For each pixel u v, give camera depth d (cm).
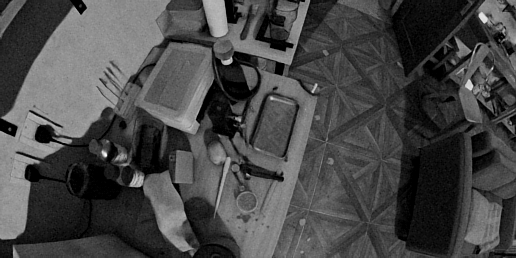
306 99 53.4
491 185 65.0
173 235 37.9
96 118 44.9
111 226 40.2
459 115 102.1
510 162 50.1
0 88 12.1
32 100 21.7
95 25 33.3
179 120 39.5
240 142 49.2
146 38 55.6
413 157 130.6
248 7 65.2
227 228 42.5
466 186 64.8
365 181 124.7
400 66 156.7
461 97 101.5
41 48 20.4
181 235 38.5
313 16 173.0
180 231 39.1
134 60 54.1
